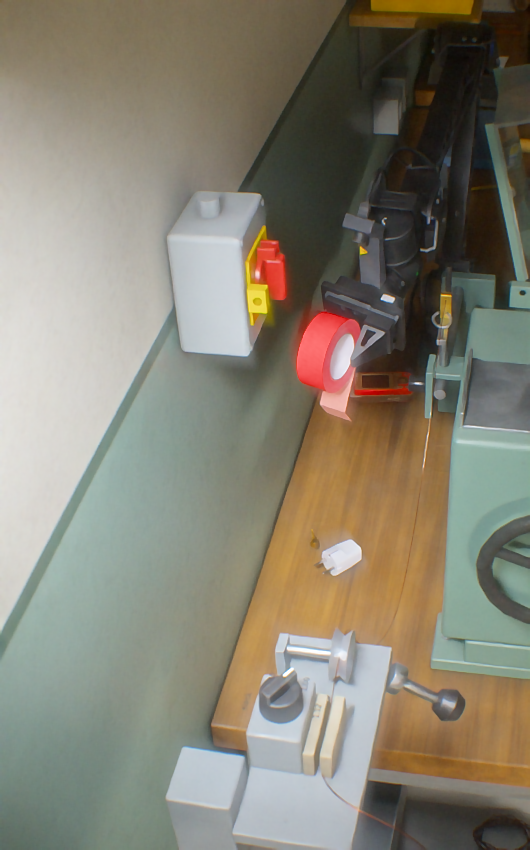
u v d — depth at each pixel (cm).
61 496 81.7
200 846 82.3
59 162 75.3
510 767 123.3
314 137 161.1
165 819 116.2
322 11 158.5
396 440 170.3
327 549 148.6
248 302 101.0
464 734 127.1
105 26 80.1
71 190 77.9
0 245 68.0
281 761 81.8
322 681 89.6
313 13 152.4
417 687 90.4
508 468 112.4
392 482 162.8
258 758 82.2
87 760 91.4
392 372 179.9
